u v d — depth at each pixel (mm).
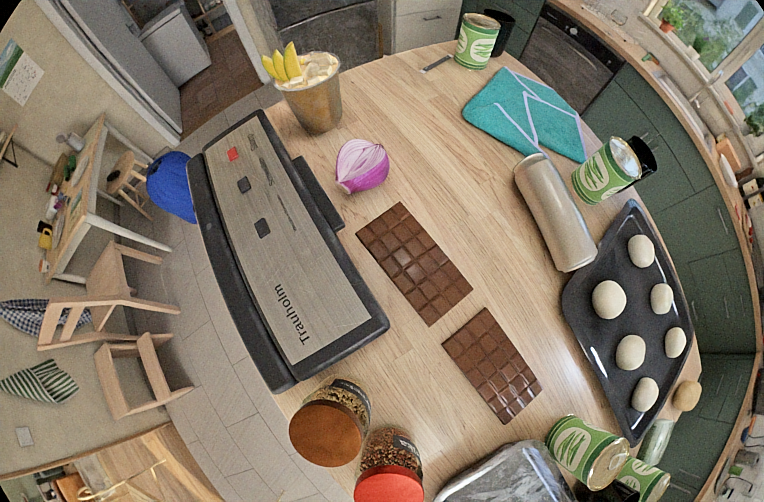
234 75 1640
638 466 181
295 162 279
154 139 1248
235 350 1132
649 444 207
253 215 245
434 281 298
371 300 228
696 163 527
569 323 270
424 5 1066
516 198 332
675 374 238
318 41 986
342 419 174
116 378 643
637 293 297
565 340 286
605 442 161
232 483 925
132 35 726
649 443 209
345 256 238
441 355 285
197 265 1235
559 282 304
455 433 261
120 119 881
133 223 1309
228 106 1529
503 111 352
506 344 280
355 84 385
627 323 286
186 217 1122
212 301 1189
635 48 592
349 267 234
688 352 243
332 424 173
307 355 214
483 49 342
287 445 1018
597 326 287
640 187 959
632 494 133
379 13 1148
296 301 225
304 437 169
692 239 708
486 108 346
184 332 1142
